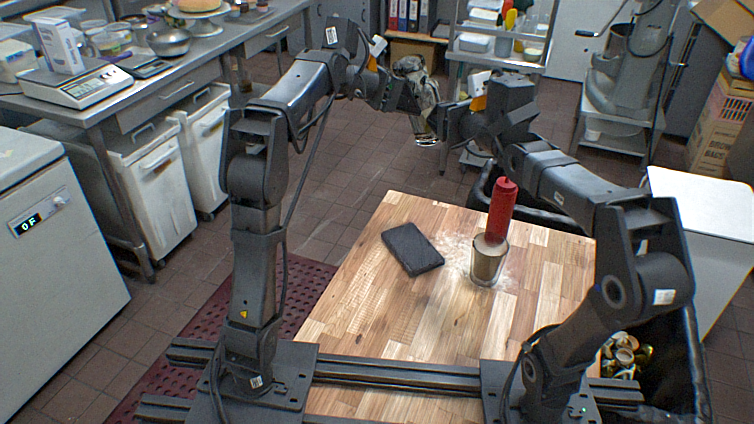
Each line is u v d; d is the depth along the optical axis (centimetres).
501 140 72.4
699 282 177.2
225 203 274.1
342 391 85.7
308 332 95.9
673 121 325.7
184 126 217.7
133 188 195.9
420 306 101.6
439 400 84.5
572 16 387.1
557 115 366.1
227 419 74.8
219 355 79.3
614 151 324.9
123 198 193.5
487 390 80.0
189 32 212.6
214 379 78.3
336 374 84.6
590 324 56.8
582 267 111.2
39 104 172.2
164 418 77.0
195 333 200.4
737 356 194.3
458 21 418.3
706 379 185.9
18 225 152.0
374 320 98.5
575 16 386.3
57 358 179.0
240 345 72.8
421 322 98.2
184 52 208.7
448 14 424.2
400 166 306.5
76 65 172.5
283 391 78.6
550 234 120.4
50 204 161.4
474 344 94.0
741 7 277.0
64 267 173.2
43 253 163.6
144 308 212.3
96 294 190.5
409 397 84.9
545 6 390.5
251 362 76.1
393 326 97.4
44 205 159.3
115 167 189.5
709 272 173.3
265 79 414.1
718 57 293.3
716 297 178.4
